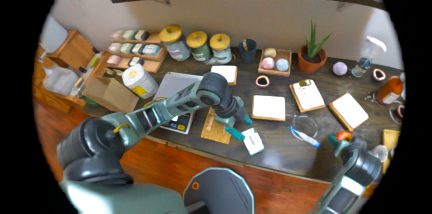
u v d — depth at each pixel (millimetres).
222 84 379
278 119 599
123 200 205
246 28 733
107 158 248
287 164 552
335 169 510
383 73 599
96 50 1292
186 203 1088
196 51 765
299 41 710
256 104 638
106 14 889
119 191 224
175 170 1464
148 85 747
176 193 363
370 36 563
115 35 936
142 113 490
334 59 715
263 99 647
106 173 230
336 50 686
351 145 370
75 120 1983
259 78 710
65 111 2033
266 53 739
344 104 588
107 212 172
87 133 247
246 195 1050
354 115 559
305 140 578
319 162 533
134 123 391
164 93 726
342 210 290
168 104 511
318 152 549
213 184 1122
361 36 580
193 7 706
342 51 679
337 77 670
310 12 573
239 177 1115
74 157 234
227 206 1037
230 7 657
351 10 508
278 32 702
